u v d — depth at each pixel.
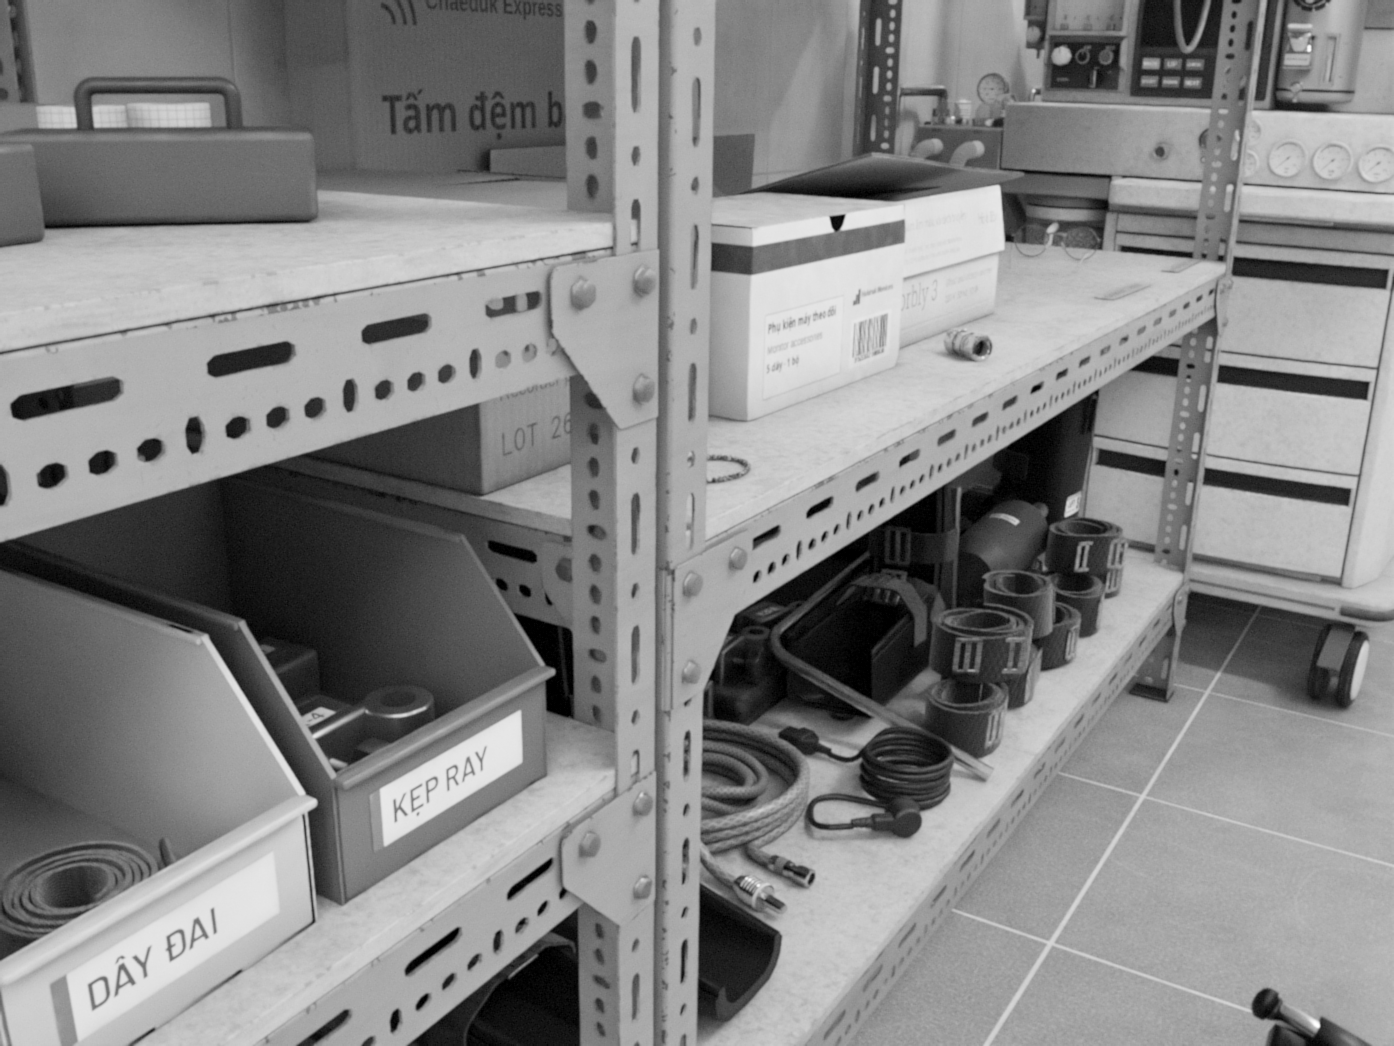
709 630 0.806
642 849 0.786
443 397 0.575
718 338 1.003
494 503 0.818
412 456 0.848
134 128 0.638
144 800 0.653
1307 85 2.101
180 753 0.626
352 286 0.519
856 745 1.539
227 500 0.832
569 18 0.679
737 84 1.950
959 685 1.562
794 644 1.579
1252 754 1.991
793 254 1.017
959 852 1.340
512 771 0.714
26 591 0.659
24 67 0.951
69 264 0.498
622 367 0.678
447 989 0.657
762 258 0.981
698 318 0.733
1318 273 2.048
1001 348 1.301
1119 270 1.846
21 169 0.542
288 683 0.764
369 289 0.529
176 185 0.610
